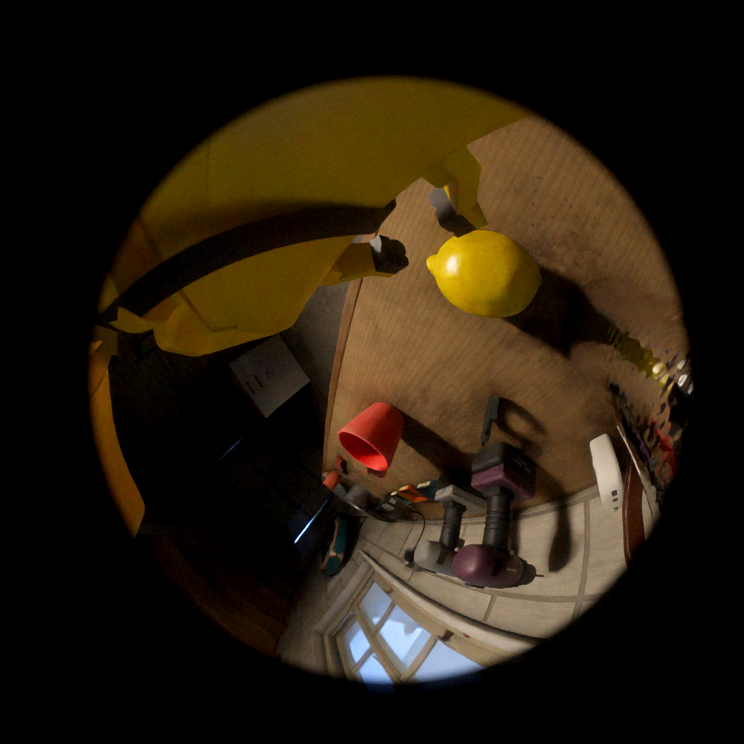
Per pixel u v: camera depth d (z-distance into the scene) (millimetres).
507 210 102
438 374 252
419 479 475
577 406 162
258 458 3163
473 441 291
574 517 190
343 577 870
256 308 64
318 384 2224
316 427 3213
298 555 2214
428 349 237
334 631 405
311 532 2643
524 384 193
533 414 206
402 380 291
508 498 204
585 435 169
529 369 180
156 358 1105
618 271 64
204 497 1874
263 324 87
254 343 2677
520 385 197
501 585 110
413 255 175
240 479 2694
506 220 109
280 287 55
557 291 120
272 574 1349
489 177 88
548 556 174
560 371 158
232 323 72
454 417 282
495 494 214
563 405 174
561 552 155
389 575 526
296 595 1132
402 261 82
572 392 159
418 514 733
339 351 324
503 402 223
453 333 208
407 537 767
